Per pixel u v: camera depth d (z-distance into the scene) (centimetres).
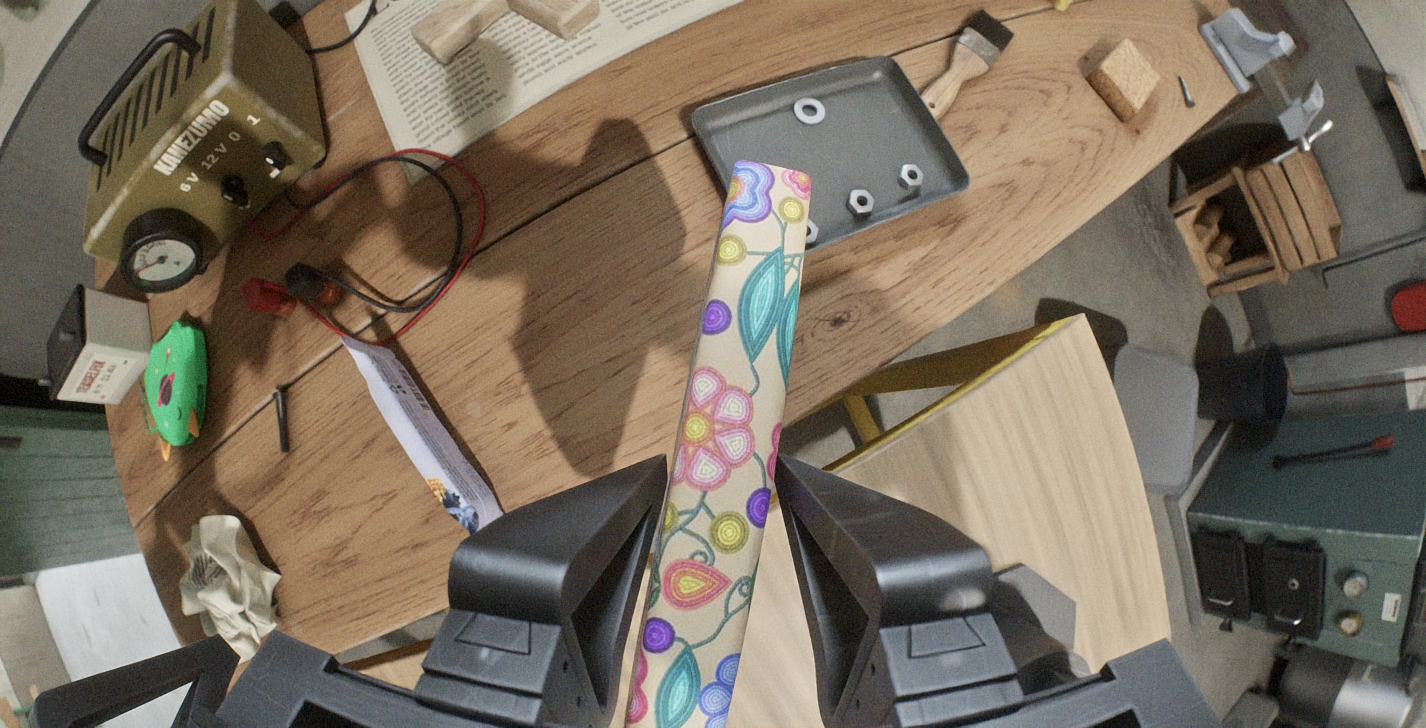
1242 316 129.2
